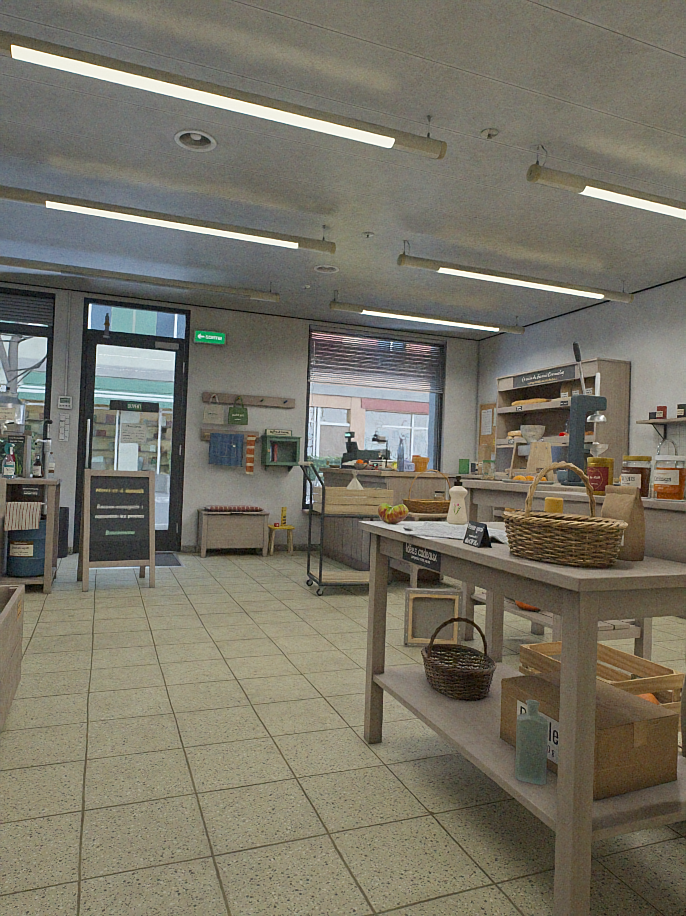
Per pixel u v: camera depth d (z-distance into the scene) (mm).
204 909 1335
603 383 5318
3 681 1965
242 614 3910
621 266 4758
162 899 1360
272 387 6741
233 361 6589
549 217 3892
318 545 6915
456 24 2231
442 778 1936
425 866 1506
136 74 2338
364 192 3632
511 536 1487
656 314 5212
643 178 3336
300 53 2420
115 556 4539
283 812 1715
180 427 6411
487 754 1584
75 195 3823
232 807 1731
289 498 6806
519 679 1685
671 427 5028
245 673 2826
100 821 1642
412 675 2164
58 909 1319
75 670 2784
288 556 6395
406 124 2895
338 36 2316
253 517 6284
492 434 7318
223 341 6506
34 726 2198
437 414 7547
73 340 6031
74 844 1541
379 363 7223
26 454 4523
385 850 1563
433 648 2200
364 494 4620
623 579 1245
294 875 1455
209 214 4043
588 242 4289
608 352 5694
